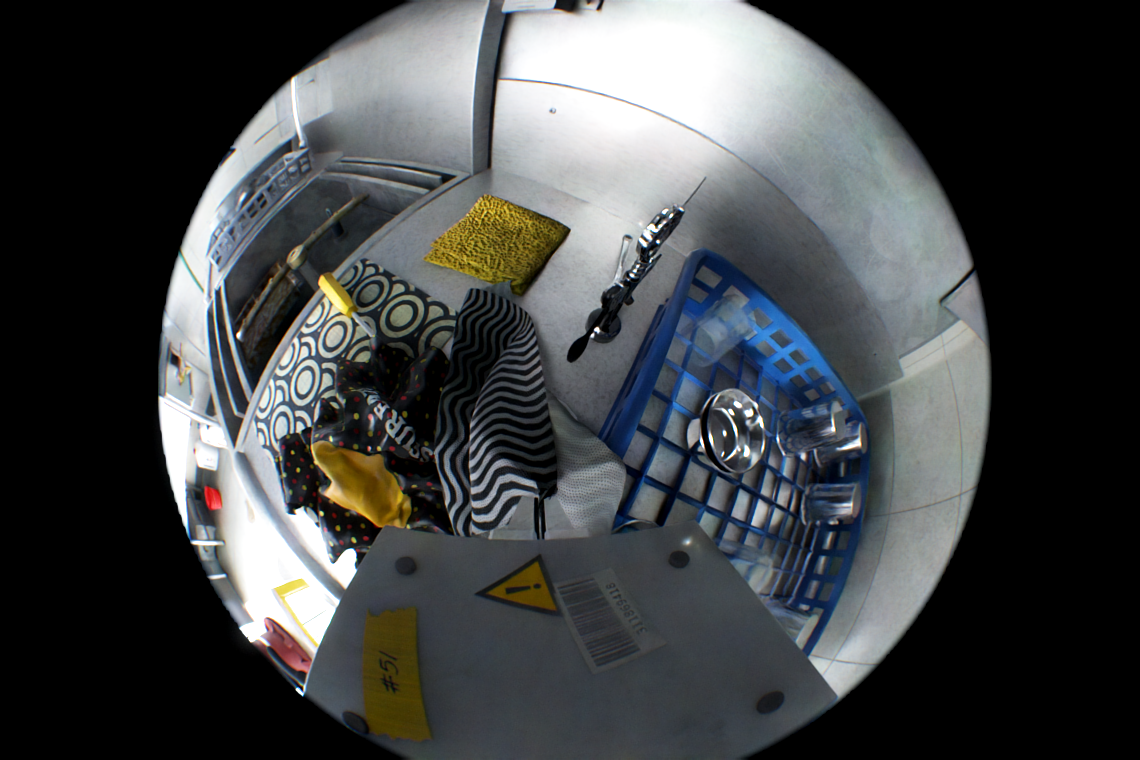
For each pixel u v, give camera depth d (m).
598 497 0.138
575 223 0.354
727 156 0.209
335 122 0.235
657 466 0.257
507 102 0.240
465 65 0.149
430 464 0.186
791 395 0.336
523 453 0.152
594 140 0.274
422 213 0.307
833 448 0.273
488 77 0.190
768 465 0.280
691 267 0.227
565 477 0.148
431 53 0.108
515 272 0.276
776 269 0.304
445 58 0.127
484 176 0.365
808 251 0.243
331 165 0.320
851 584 0.156
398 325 0.241
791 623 0.134
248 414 0.149
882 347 0.234
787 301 0.334
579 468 0.147
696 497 0.254
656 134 0.230
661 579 0.051
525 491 0.136
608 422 0.254
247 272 0.243
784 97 0.087
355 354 0.219
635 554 0.061
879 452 0.256
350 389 0.163
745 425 0.253
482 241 0.292
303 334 0.205
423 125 0.272
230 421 0.137
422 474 0.172
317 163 0.333
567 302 0.300
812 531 0.271
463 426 0.189
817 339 0.342
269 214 0.236
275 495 0.137
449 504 0.162
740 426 0.258
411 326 0.245
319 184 0.343
